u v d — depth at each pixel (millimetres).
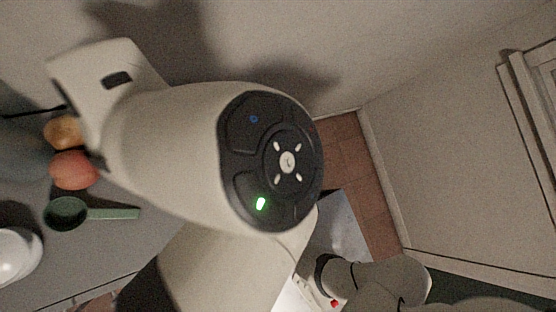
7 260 377
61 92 170
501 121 1054
